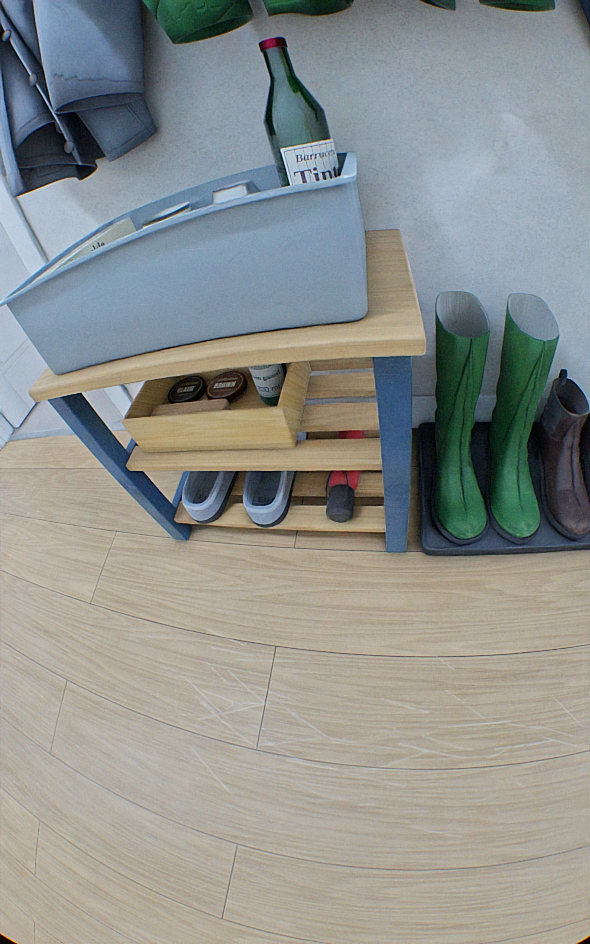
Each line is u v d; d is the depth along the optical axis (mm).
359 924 217
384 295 328
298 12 164
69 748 484
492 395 682
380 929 202
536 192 352
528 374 472
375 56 248
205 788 427
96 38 156
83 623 668
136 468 564
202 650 593
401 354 294
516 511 563
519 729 386
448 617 538
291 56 263
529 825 271
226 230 246
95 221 493
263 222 238
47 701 555
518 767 346
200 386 607
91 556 778
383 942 179
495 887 210
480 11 144
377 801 374
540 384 480
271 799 404
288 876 304
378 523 597
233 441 510
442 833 311
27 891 209
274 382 520
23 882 227
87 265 274
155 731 503
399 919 211
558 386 578
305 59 265
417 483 711
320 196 216
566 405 599
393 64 254
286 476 640
